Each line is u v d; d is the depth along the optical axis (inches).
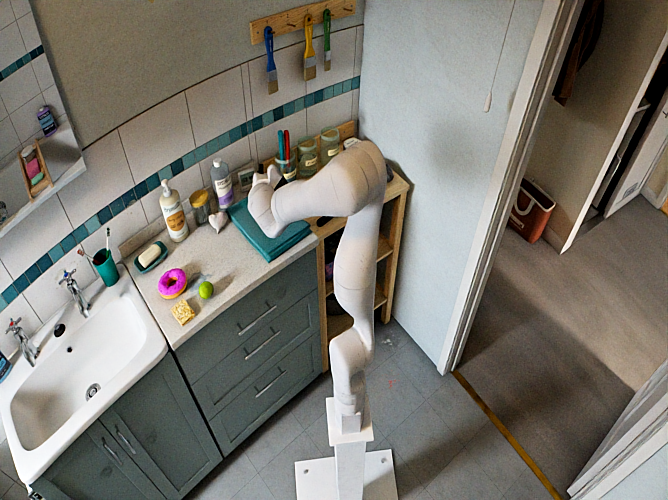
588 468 82.13
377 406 86.94
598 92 77.11
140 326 49.30
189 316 47.46
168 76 37.18
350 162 23.84
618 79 71.95
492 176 53.38
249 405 70.47
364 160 24.30
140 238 49.10
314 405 84.45
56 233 38.16
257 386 68.32
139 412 49.78
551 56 38.35
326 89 56.02
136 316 48.77
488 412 91.31
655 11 57.14
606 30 66.61
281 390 75.62
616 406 99.37
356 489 65.26
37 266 38.44
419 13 44.41
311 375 79.98
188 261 50.53
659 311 114.66
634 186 122.20
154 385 49.28
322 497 78.74
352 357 39.39
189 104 41.78
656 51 62.34
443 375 92.11
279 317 61.25
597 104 79.12
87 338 46.85
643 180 125.97
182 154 46.15
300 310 64.64
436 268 74.44
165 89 38.09
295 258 54.51
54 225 37.29
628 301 112.61
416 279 80.62
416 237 73.46
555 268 110.04
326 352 82.20
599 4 62.99
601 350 103.99
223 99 44.97
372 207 28.07
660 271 121.39
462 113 50.77
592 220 121.27
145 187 44.98
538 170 101.74
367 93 60.04
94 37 27.13
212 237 52.38
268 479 78.29
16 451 38.60
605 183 116.75
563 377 98.54
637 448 61.51
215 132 47.72
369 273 31.80
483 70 44.38
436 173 60.97
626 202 129.44
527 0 34.78
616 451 71.83
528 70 40.03
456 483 85.16
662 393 60.63
